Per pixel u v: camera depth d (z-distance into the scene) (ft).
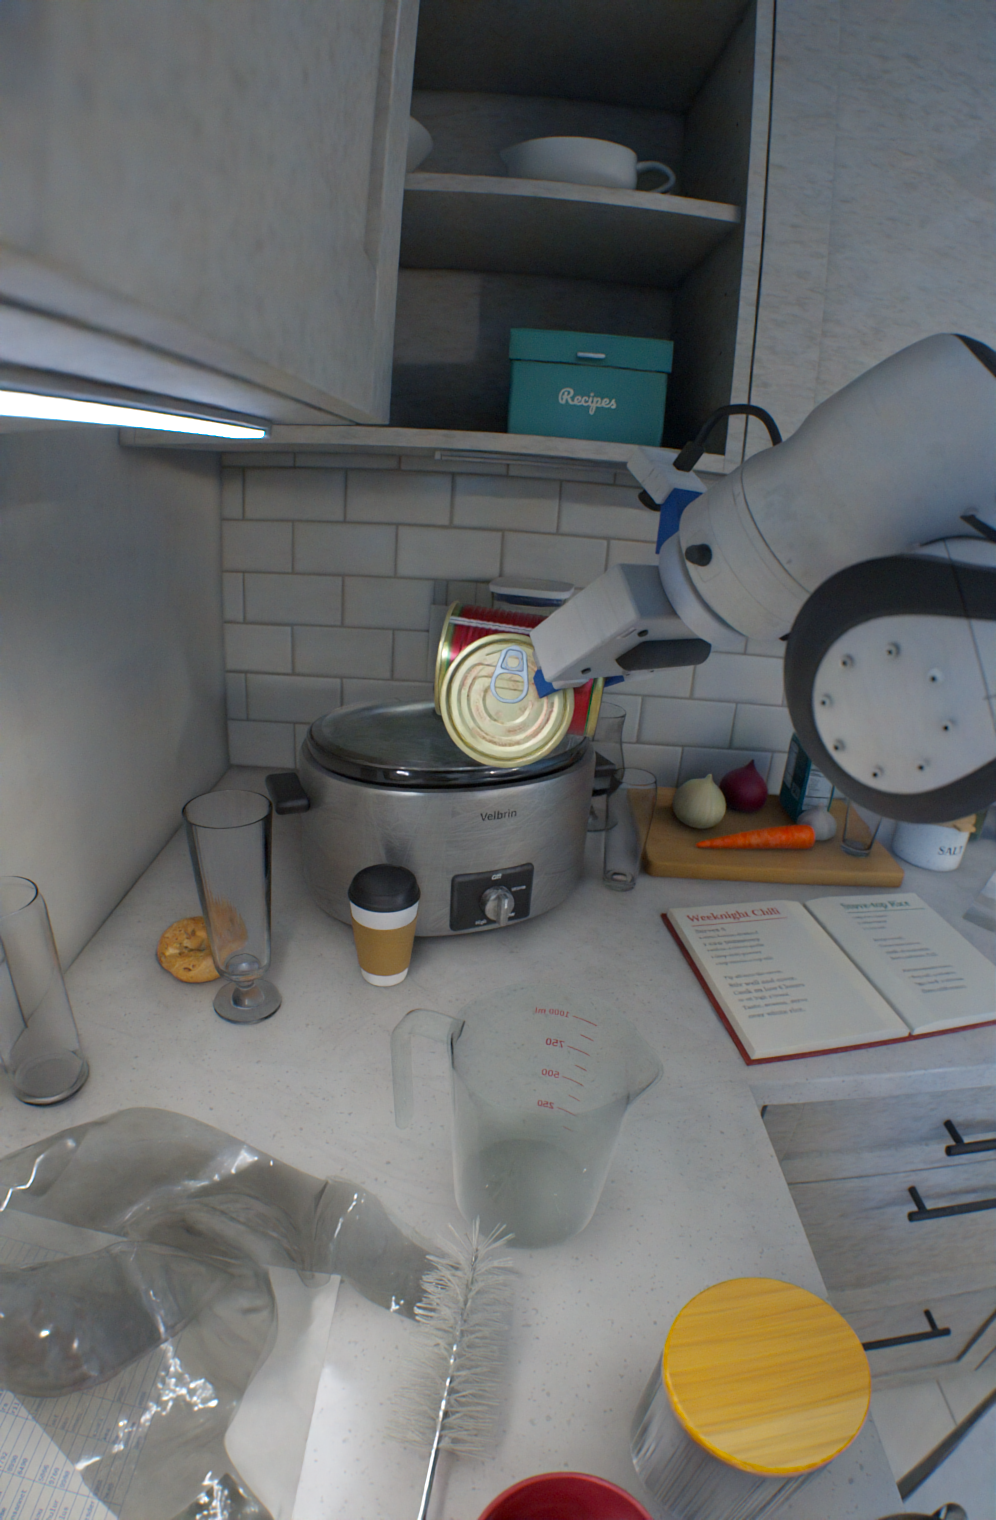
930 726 0.732
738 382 2.233
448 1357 1.071
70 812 2.180
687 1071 1.975
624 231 2.313
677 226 2.198
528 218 2.267
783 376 2.223
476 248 2.649
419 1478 0.952
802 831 3.133
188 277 0.402
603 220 2.224
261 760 3.800
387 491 3.351
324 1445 0.989
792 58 1.837
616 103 2.683
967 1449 1.253
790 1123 2.131
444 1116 1.779
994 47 1.790
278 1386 1.081
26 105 0.214
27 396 0.531
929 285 2.120
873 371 0.934
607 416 2.484
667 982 2.366
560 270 2.884
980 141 1.923
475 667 1.689
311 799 2.428
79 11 0.225
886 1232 2.434
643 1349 1.204
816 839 3.264
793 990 2.261
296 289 0.637
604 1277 1.362
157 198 0.341
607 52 2.273
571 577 3.505
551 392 2.470
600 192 2.052
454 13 2.068
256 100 0.446
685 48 2.176
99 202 0.286
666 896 2.887
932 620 0.718
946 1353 2.915
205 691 3.382
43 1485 0.825
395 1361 1.159
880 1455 0.963
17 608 1.812
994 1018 2.149
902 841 3.261
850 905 2.769
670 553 1.284
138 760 2.686
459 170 2.809
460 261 2.842
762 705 3.739
